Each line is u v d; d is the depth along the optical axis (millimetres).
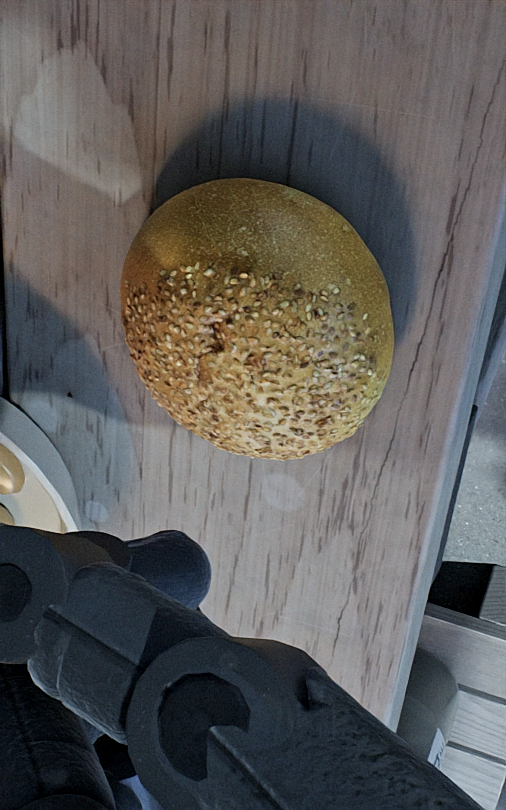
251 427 340
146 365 345
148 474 412
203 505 412
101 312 382
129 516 426
